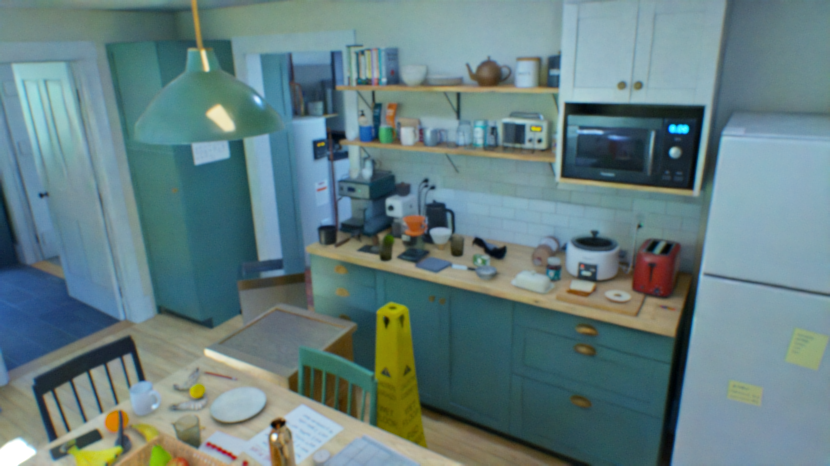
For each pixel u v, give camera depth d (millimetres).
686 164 2099
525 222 2981
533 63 2539
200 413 1952
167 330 4084
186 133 1146
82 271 4439
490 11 2767
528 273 2505
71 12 3507
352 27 3258
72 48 3521
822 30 2076
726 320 1849
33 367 3648
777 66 2183
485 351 2665
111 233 4003
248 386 2100
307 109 5321
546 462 2667
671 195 2530
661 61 2043
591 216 2768
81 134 3789
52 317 4356
